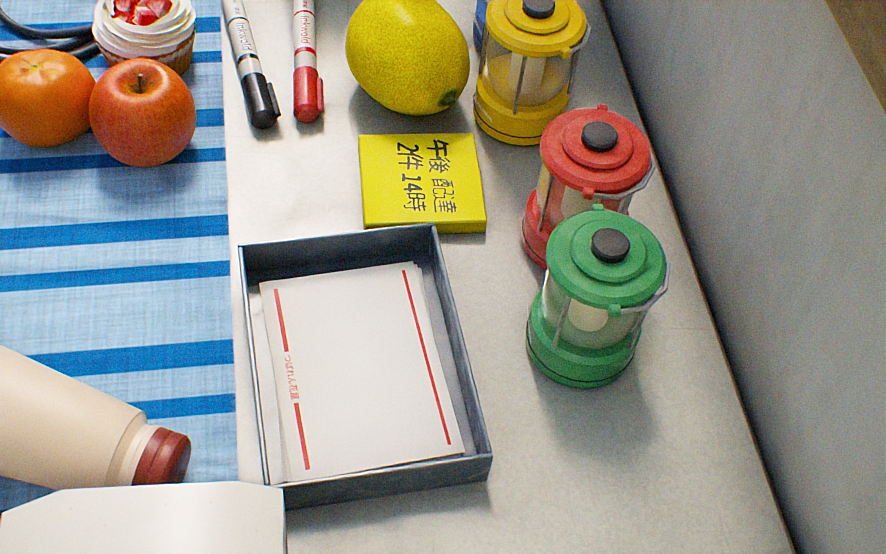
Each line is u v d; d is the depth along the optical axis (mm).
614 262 536
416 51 658
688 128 664
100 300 609
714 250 638
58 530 450
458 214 650
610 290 531
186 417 569
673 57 679
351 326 603
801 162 524
